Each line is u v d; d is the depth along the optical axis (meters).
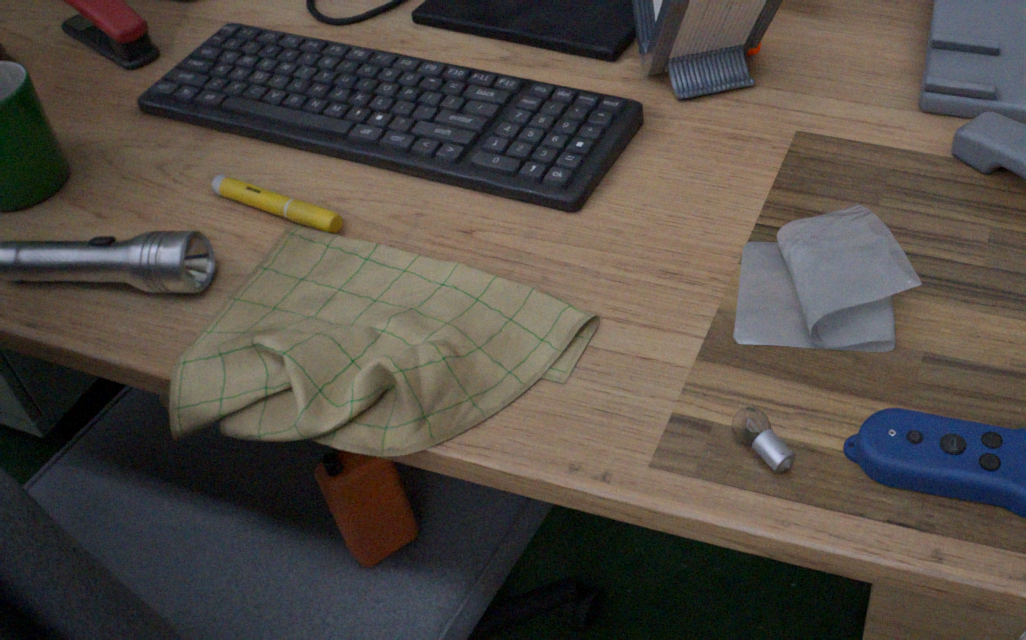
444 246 0.776
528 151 0.830
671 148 0.871
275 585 0.848
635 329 0.717
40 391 1.417
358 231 0.787
